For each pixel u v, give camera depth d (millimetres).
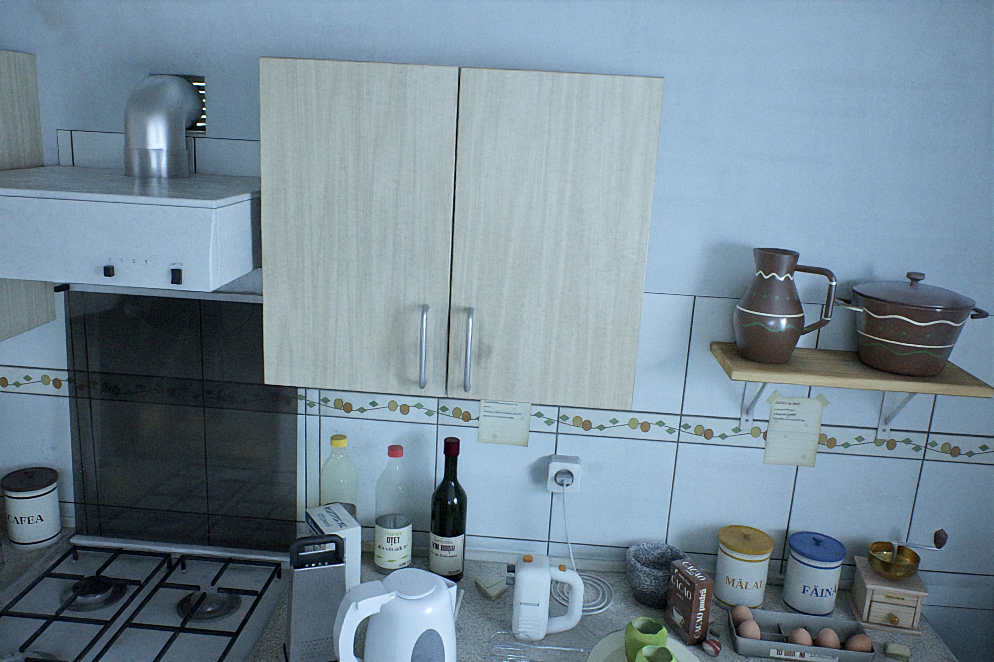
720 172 1566
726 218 1587
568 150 1263
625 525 1759
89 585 1621
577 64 1534
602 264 1303
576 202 1282
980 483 1687
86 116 1614
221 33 1559
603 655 1457
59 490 1823
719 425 1690
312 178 1298
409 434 1738
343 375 1376
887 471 1693
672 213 1591
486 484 1756
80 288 1671
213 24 1556
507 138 1264
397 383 1374
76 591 1571
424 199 1295
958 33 1479
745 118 1539
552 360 1347
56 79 1599
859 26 1487
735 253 1602
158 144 1475
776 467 1706
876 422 1669
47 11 1568
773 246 1594
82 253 1194
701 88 1531
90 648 1426
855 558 1694
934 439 1669
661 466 1721
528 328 1336
